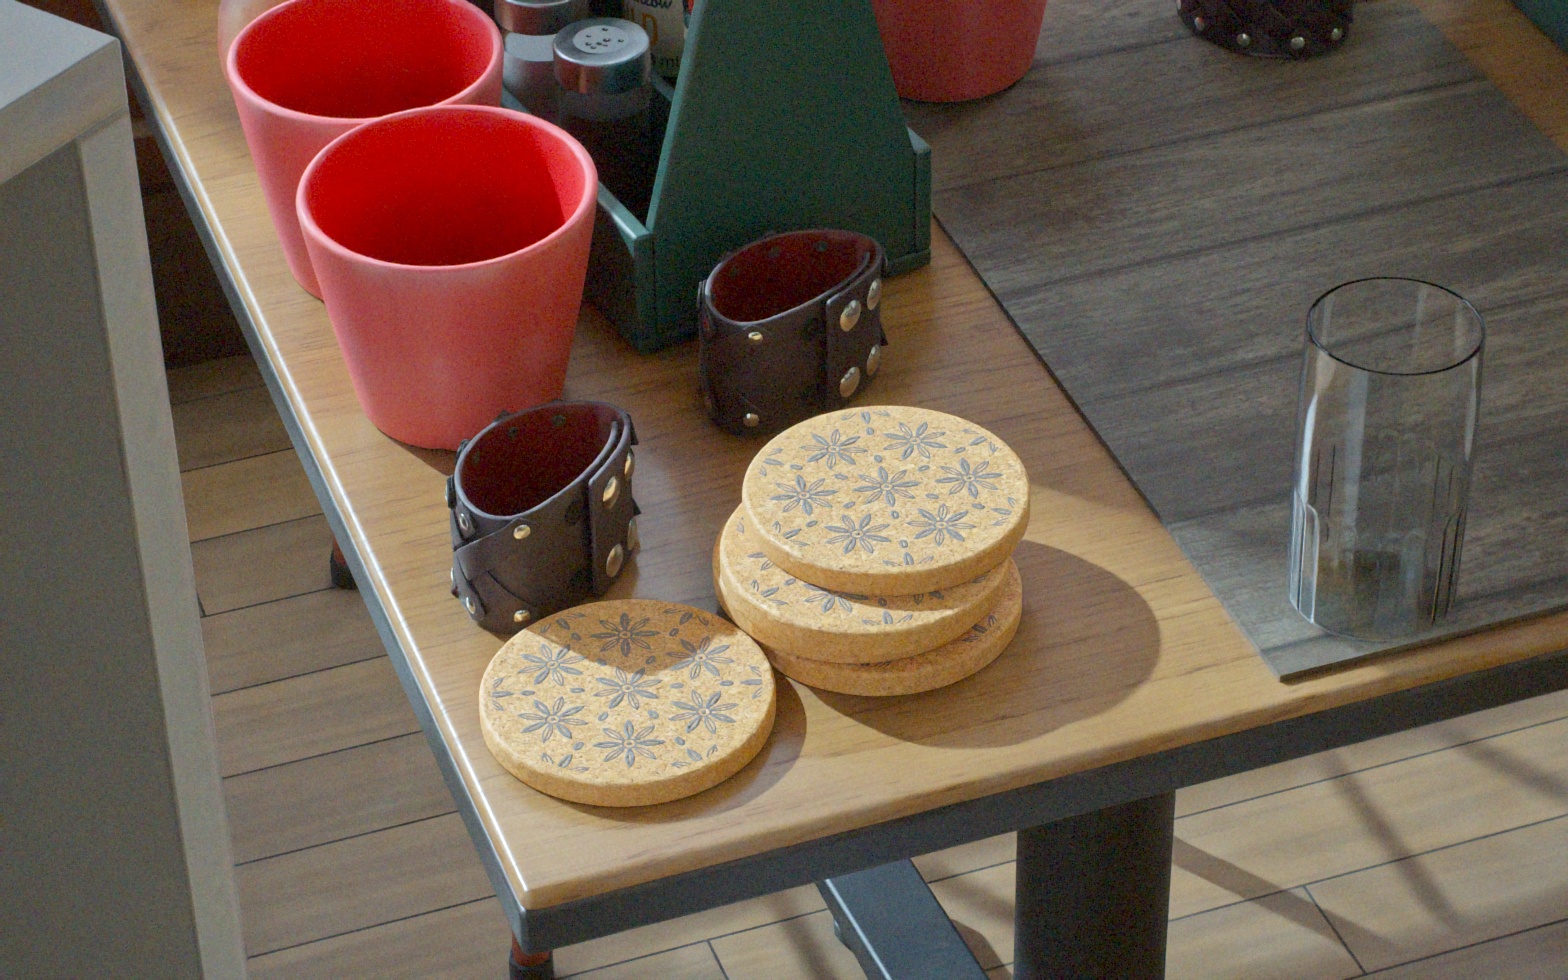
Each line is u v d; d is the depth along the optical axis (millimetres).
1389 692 1310
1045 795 1279
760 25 1411
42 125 724
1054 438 1422
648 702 1288
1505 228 1526
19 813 877
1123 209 1542
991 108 1607
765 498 1329
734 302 1447
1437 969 2261
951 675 1306
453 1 1503
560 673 1301
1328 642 1318
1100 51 1644
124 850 858
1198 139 1585
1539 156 1569
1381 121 1593
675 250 1449
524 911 1231
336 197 1416
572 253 1379
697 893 1250
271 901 2326
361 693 2484
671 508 1392
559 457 1372
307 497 2656
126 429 777
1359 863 2336
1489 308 1481
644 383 1456
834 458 1347
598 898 1236
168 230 2715
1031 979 1888
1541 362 1451
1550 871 2327
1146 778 1291
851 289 1413
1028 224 1535
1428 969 2261
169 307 2752
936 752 1280
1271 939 2284
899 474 1339
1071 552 1366
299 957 2286
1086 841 1814
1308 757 2416
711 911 2312
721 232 1455
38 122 723
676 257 1451
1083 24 1663
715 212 1448
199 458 2695
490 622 1334
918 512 1321
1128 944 1858
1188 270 1506
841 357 1425
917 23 1578
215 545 2614
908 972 2181
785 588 1304
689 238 1449
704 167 1434
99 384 771
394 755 2434
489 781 1272
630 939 2294
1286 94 1612
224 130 1610
